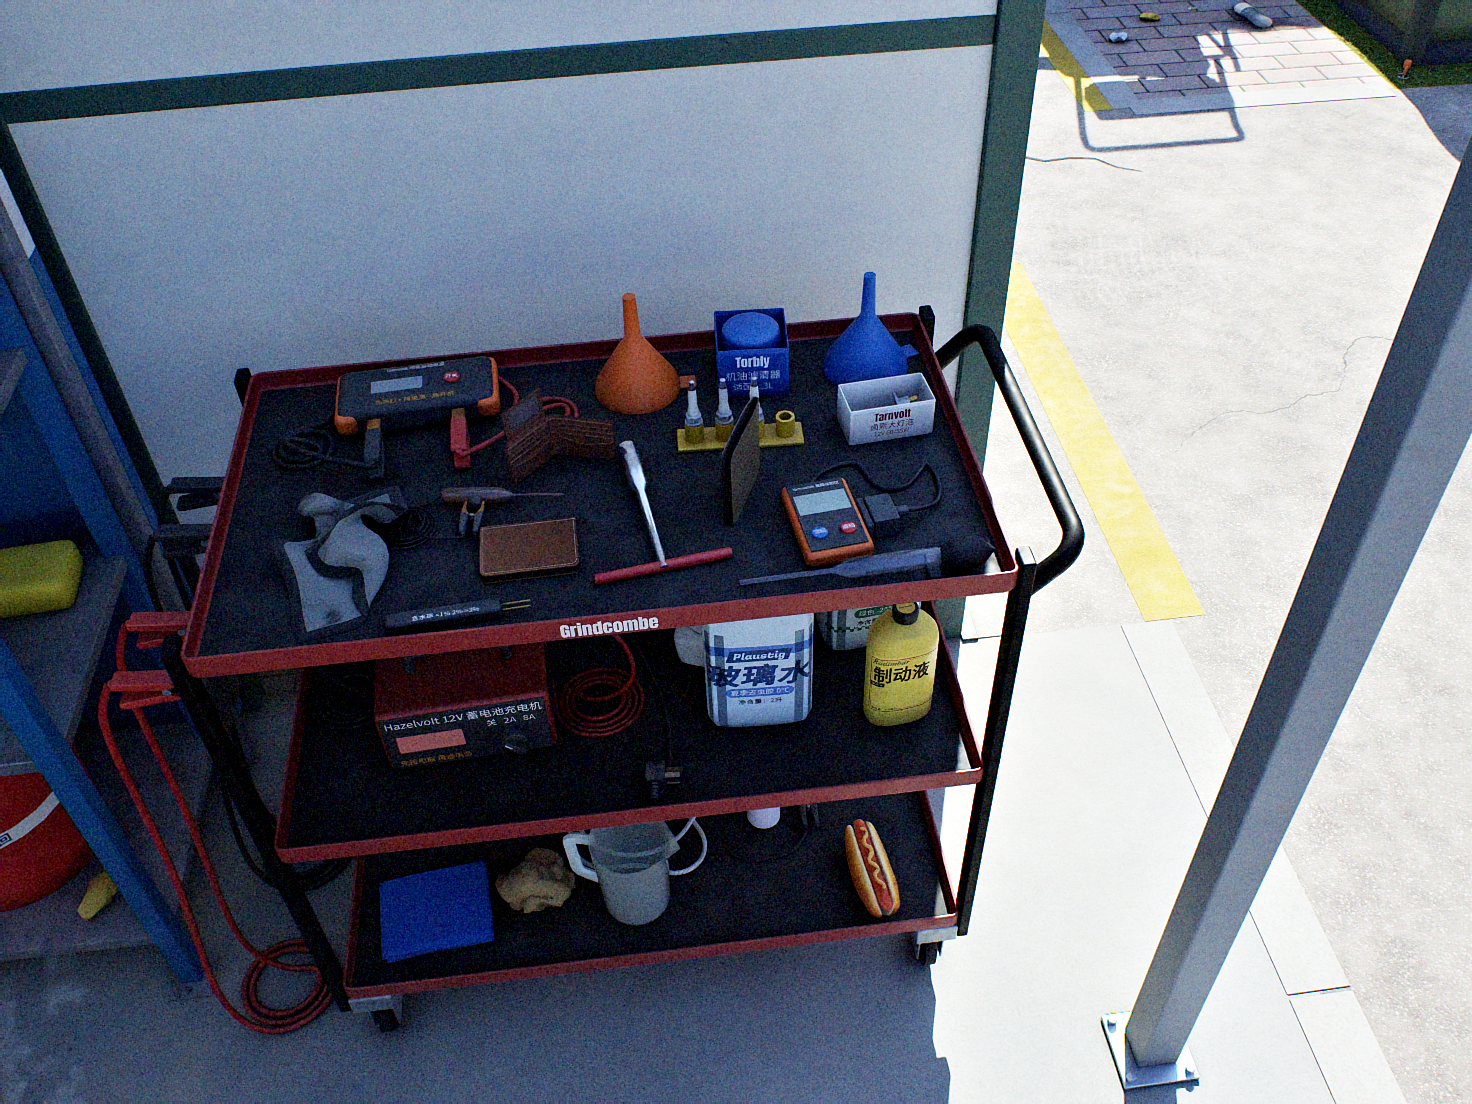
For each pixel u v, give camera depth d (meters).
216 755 1.391
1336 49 4.297
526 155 1.690
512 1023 1.912
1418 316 0.999
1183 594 2.506
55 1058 1.887
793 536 1.426
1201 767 2.209
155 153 1.626
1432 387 0.999
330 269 1.769
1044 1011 1.904
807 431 1.558
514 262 1.796
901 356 1.625
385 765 1.637
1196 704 2.308
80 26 1.510
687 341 1.680
